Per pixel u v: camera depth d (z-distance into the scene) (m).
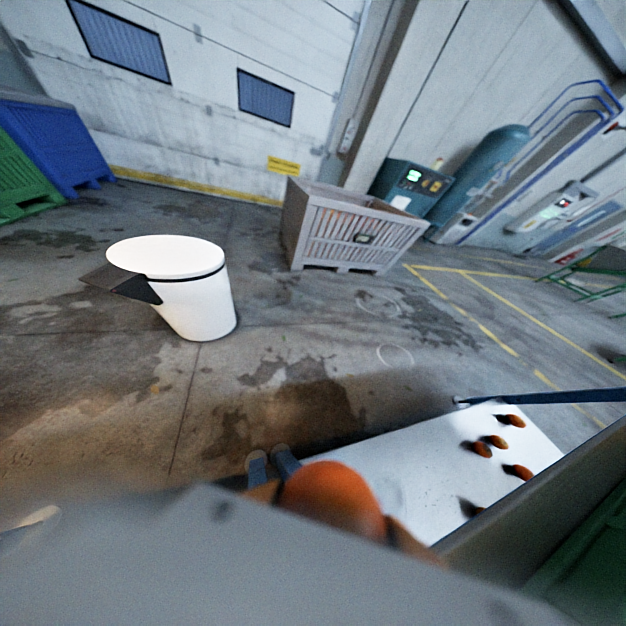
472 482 0.529
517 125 2.277
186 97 1.869
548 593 0.124
